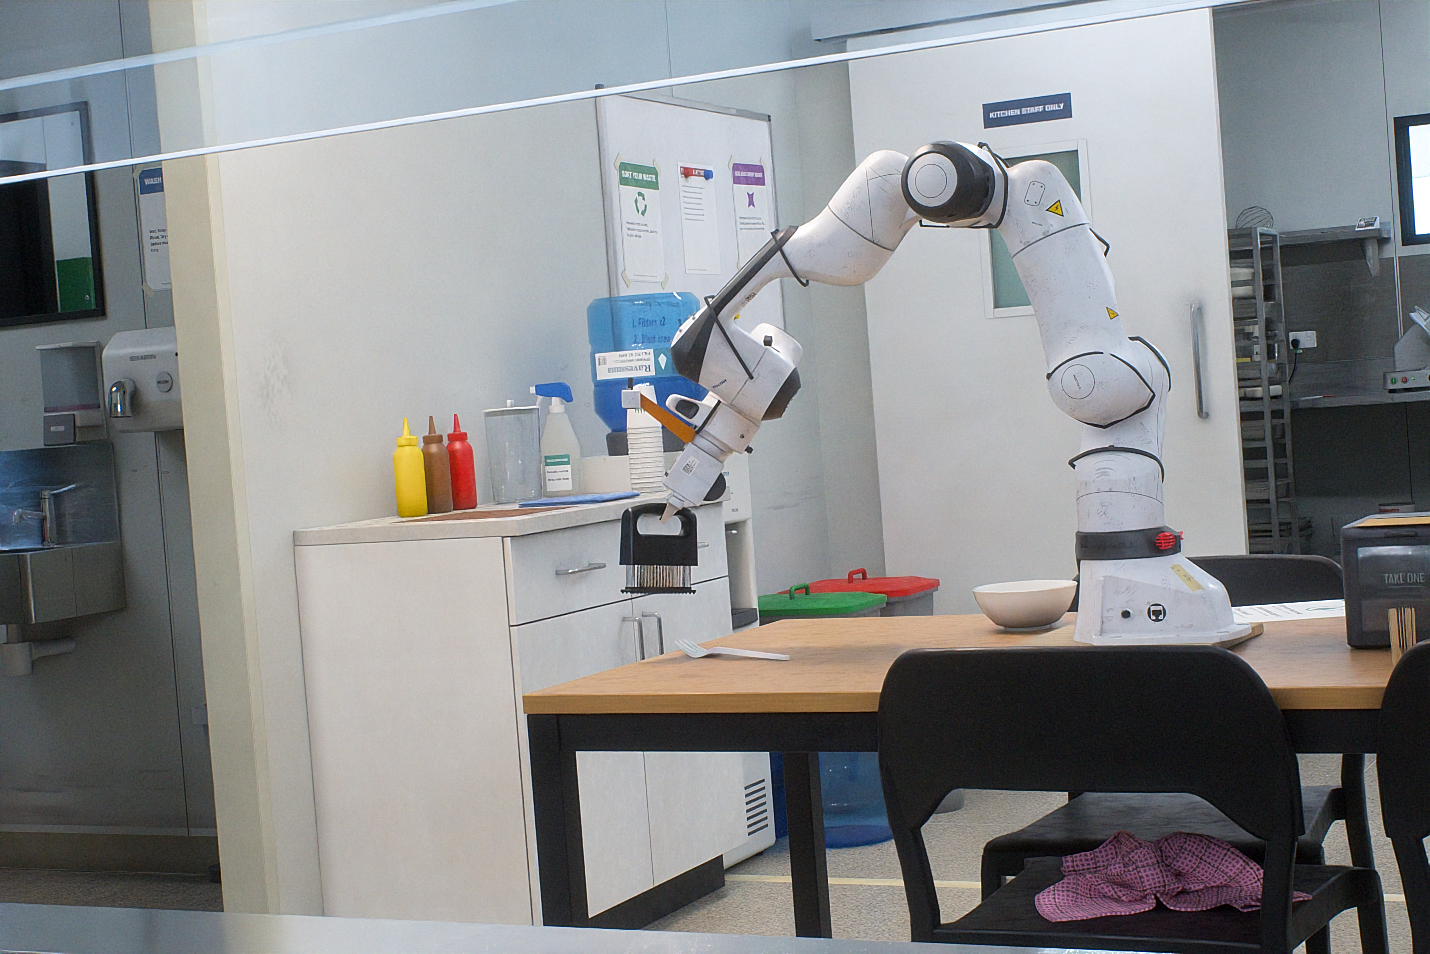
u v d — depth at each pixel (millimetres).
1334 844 5038
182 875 5688
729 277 6233
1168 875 2707
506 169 5242
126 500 5703
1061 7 6281
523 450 5242
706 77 962
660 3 5978
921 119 6485
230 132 4348
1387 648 2719
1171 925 2591
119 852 5782
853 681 2788
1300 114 10298
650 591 3177
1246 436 9433
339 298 4634
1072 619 3298
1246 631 2840
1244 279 10045
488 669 4266
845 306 6693
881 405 6595
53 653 5743
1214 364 6152
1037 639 2957
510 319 5222
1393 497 10220
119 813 5777
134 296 5651
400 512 4648
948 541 6528
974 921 2677
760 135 6462
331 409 4589
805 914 3581
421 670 4334
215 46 4321
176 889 5517
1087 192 6278
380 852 4403
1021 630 3197
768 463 6420
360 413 4677
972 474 6483
